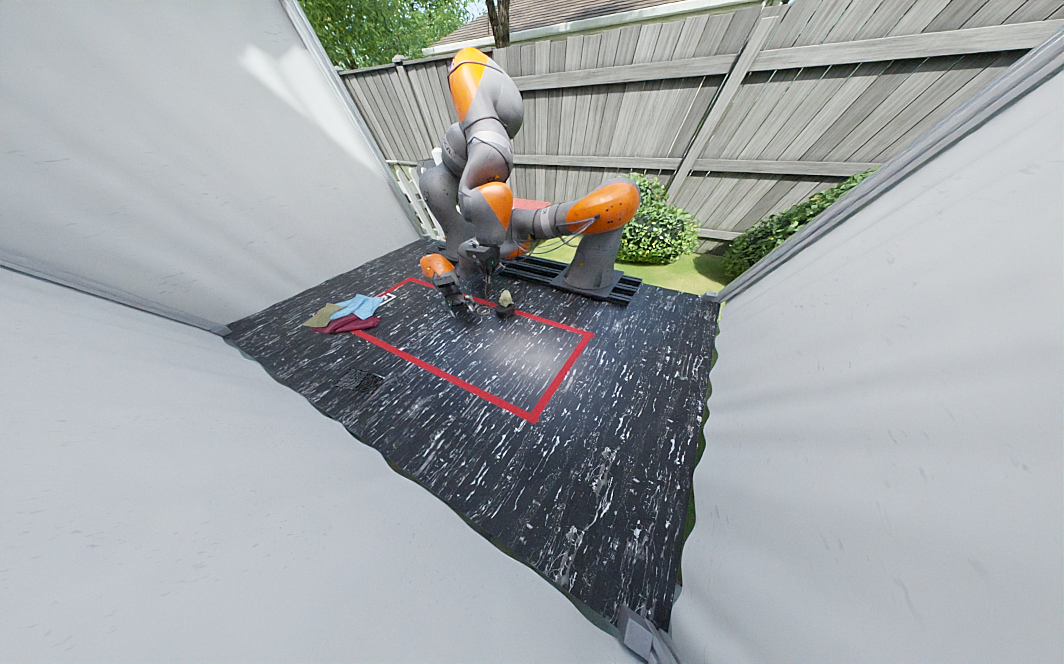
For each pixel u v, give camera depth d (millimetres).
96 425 257
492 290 1009
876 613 206
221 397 451
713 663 278
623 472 499
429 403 636
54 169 533
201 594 168
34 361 301
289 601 189
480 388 663
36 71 476
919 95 1229
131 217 640
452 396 648
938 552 191
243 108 697
